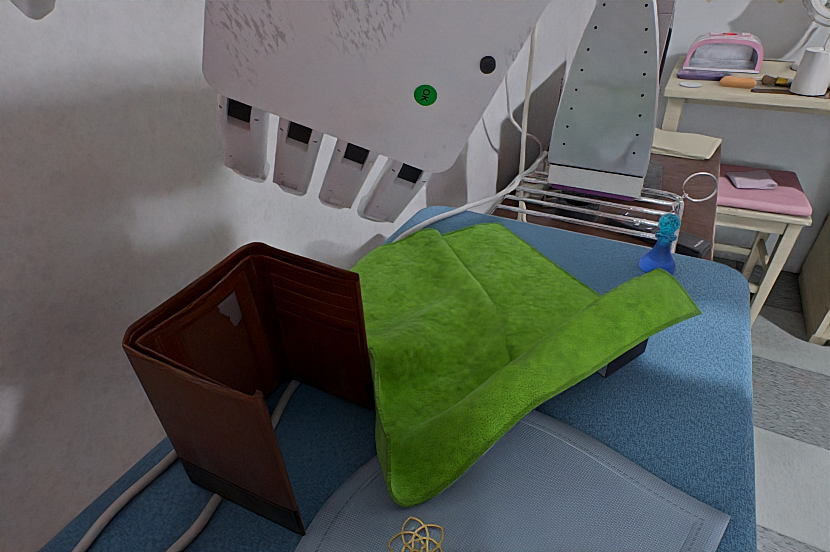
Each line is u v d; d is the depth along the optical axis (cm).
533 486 26.8
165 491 27.6
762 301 152.5
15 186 25.8
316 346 30.1
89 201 29.3
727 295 40.1
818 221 172.0
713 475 27.0
